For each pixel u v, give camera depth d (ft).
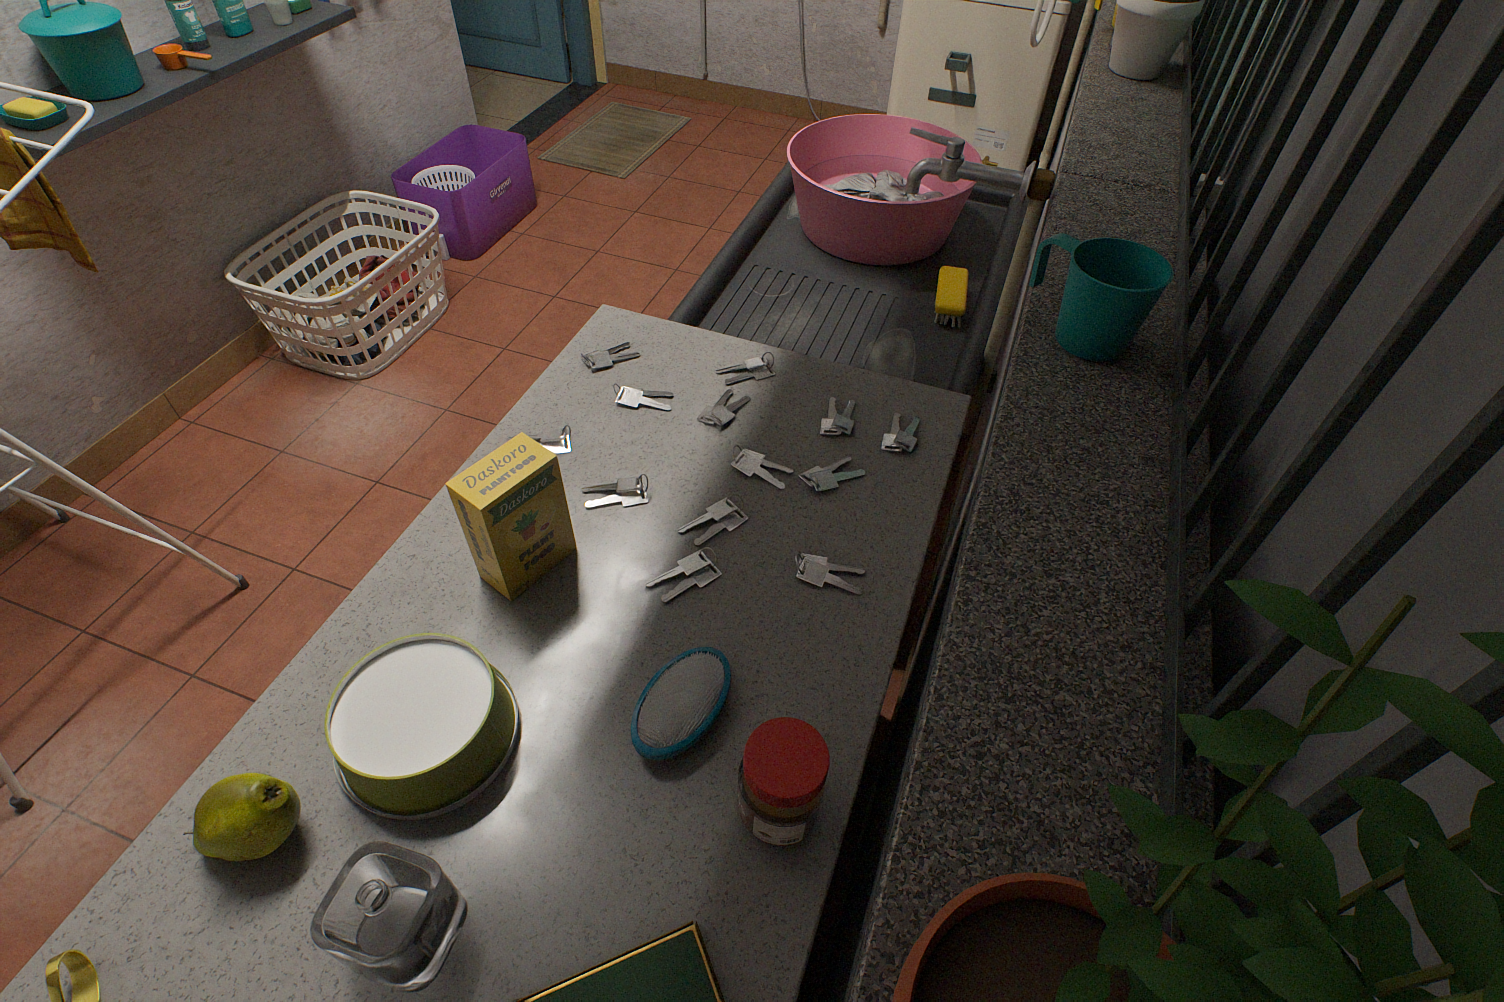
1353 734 1.543
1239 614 2.302
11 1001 1.883
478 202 8.813
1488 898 0.519
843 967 2.691
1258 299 3.105
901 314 4.924
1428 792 1.336
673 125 11.520
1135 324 2.798
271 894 2.053
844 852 4.873
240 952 1.964
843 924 3.796
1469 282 1.635
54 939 1.971
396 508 6.593
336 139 8.010
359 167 8.380
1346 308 2.291
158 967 1.937
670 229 9.645
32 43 5.451
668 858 2.140
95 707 5.357
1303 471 1.659
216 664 5.596
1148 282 2.870
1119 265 2.927
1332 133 2.947
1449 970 0.591
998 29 7.339
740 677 2.507
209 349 7.337
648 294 8.729
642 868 2.121
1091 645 2.120
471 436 7.181
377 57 8.205
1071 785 1.864
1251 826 0.760
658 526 2.906
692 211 9.945
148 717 5.321
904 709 4.120
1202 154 3.617
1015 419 2.707
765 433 3.248
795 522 2.937
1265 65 3.012
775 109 11.888
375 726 2.178
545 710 2.413
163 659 5.610
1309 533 2.031
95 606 5.882
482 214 8.936
